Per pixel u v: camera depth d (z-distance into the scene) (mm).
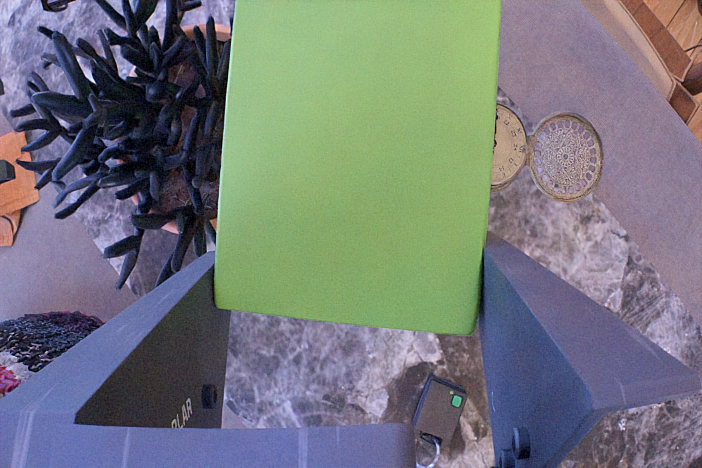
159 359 108
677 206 435
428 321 145
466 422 454
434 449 457
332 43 141
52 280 495
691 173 430
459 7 139
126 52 262
